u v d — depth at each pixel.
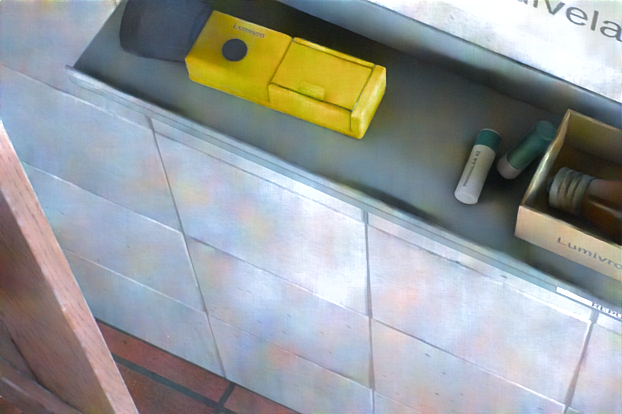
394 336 1.384
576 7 0.624
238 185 1.249
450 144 0.906
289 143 0.902
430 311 1.292
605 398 1.278
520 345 1.265
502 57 0.893
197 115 0.910
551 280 0.856
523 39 0.871
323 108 0.885
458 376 1.397
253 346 1.605
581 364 1.245
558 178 0.865
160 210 1.383
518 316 1.215
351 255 1.266
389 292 1.297
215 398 1.749
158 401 1.744
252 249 1.360
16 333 1.356
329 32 0.945
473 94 0.925
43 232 1.059
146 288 1.604
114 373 1.319
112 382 1.326
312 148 0.901
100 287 1.678
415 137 0.908
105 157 1.333
